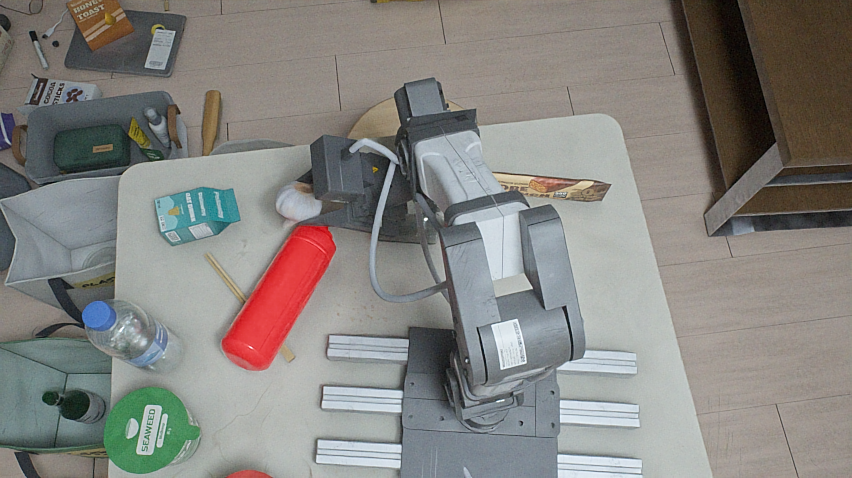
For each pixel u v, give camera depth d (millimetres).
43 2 2065
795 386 1664
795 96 1442
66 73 1975
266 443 921
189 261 1013
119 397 942
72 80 1966
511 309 530
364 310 987
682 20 2052
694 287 1752
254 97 1949
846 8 1525
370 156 847
